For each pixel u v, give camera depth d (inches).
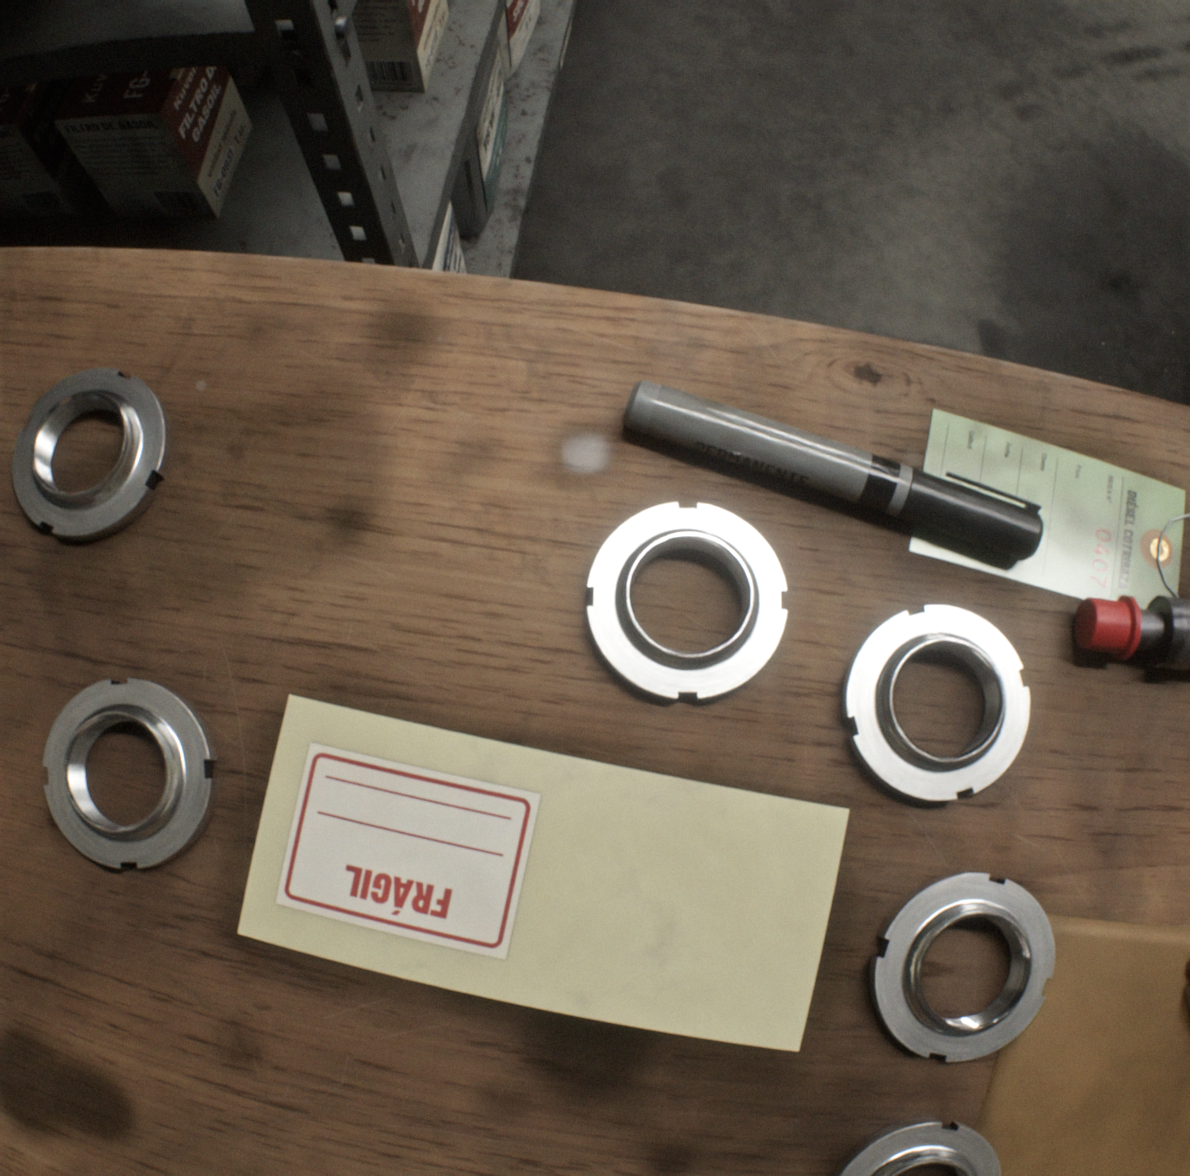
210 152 28.48
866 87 54.76
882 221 52.61
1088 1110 11.05
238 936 11.55
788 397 13.10
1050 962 11.23
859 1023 11.40
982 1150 10.70
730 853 11.81
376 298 13.36
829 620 12.47
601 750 12.11
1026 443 12.99
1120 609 11.80
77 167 29.52
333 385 13.08
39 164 27.21
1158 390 50.79
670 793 11.96
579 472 12.85
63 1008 11.24
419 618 12.42
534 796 11.91
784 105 54.26
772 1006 11.41
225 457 12.85
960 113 54.56
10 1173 10.55
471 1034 11.35
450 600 12.48
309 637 12.36
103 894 11.60
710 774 12.06
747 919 11.64
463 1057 11.28
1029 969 10.98
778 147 53.56
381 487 12.78
